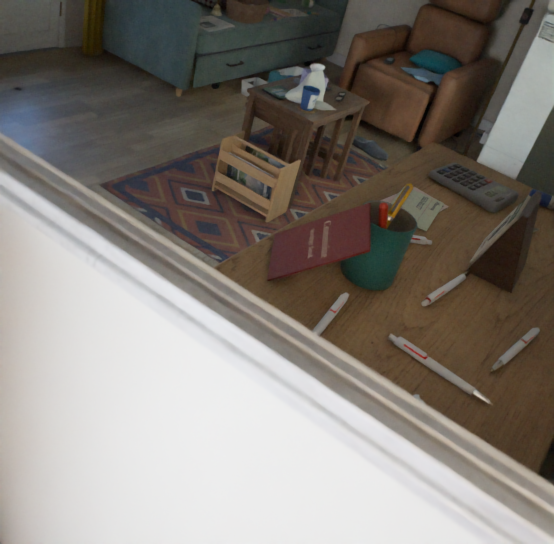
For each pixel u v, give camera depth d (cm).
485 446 35.1
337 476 42.4
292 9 498.2
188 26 391.4
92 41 427.8
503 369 78.8
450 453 34.9
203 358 45.7
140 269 41.1
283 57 485.6
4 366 63.7
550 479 69.2
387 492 40.3
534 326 88.1
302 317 77.8
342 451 41.2
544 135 133.5
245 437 46.3
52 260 51.8
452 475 33.1
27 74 391.6
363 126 453.6
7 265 56.1
